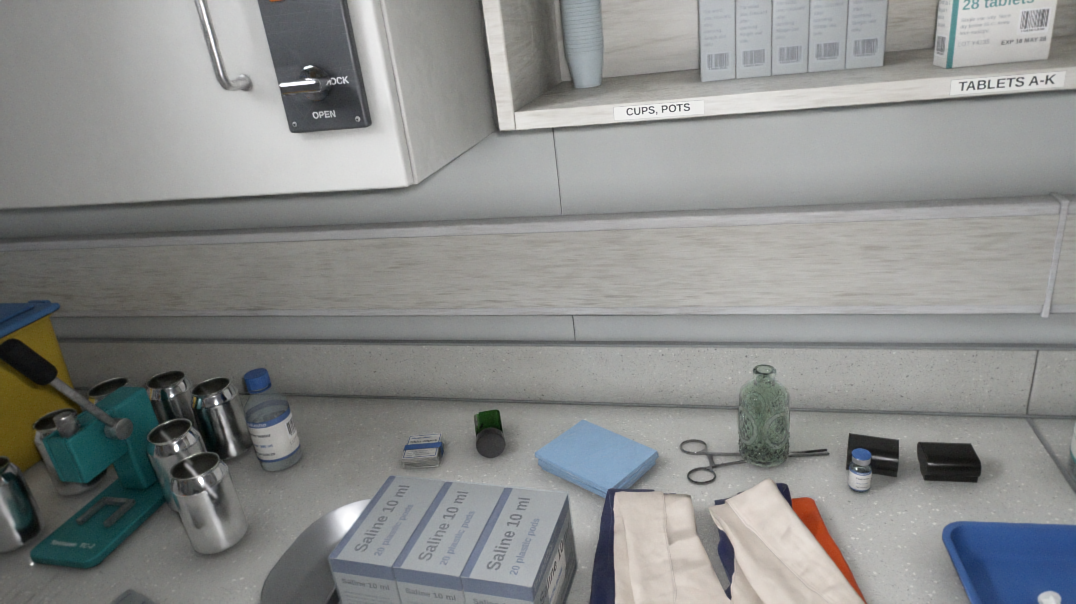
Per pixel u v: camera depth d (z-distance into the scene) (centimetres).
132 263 115.8
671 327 101.8
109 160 77.2
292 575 80.0
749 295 93.2
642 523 78.5
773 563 72.6
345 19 63.6
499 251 99.2
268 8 64.7
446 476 96.2
